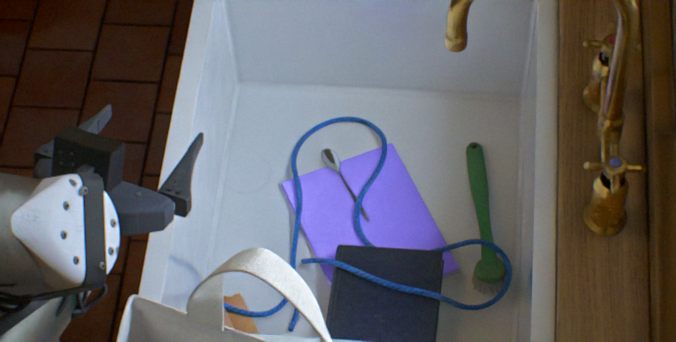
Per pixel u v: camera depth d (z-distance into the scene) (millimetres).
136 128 3039
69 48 3165
